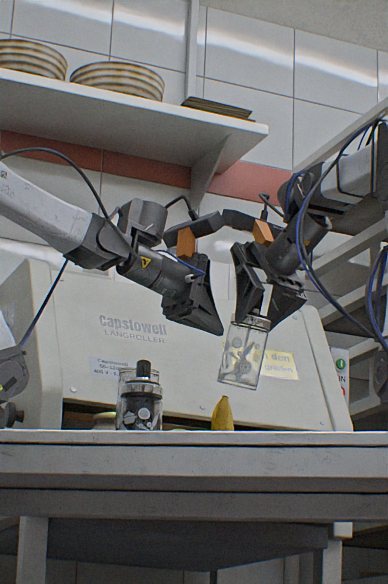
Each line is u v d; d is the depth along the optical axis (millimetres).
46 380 2245
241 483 1848
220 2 3387
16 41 2857
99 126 3012
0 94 2871
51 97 2876
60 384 2251
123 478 1617
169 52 3282
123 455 1603
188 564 2729
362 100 3476
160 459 1593
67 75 3155
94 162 3122
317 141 3385
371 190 1853
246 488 1888
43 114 2961
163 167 3190
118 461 1601
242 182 3265
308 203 1930
